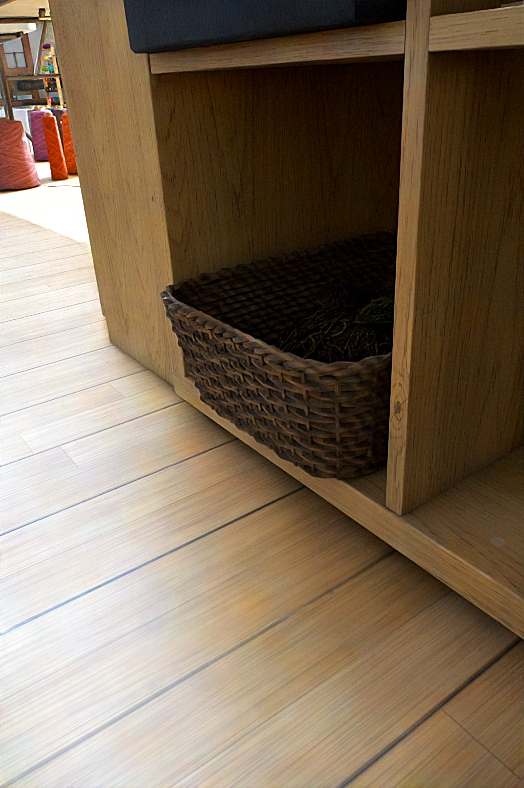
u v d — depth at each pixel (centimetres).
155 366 92.1
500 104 41.2
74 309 121.9
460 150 40.4
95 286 134.9
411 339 44.2
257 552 57.1
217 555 57.1
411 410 47.0
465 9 36.6
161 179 66.6
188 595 52.8
